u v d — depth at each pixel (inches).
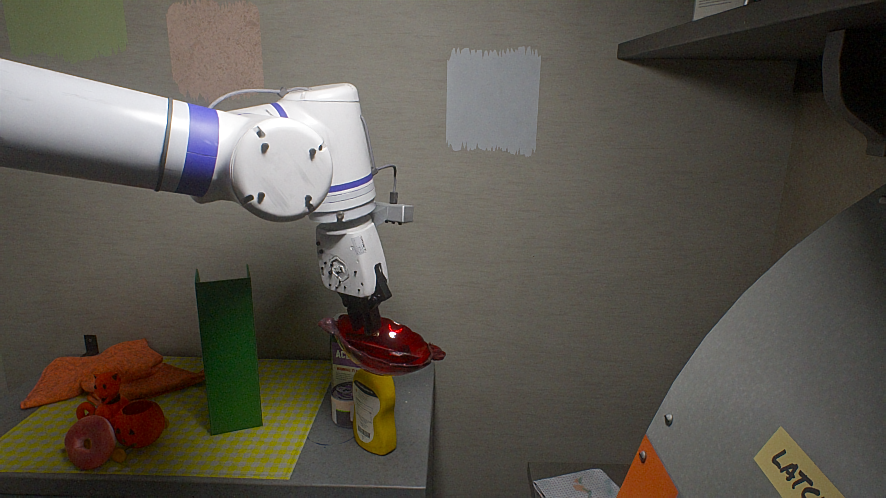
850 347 11.35
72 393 46.10
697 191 49.16
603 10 45.41
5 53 47.46
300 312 53.18
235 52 46.97
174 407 45.50
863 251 12.85
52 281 52.95
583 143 48.29
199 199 25.31
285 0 45.80
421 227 50.65
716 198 49.29
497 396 55.07
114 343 54.54
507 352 53.77
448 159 48.95
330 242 30.45
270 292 52.71
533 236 50.62
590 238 50.54
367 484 36.91
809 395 11.51
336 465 38.75
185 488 37.14
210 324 39.65
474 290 52.15
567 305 52.33
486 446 56.62
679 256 50.79
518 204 49.87
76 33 46.87
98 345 54.64
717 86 46.77
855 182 40.19
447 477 57.72
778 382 12.40
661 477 14.77
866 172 39.14
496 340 53.46
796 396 11.77
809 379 11.73
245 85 47.67
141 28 46.65
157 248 51.81
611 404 54.99
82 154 17.86
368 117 48.15
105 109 17.97
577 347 53.45
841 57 25.15
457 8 45.64
